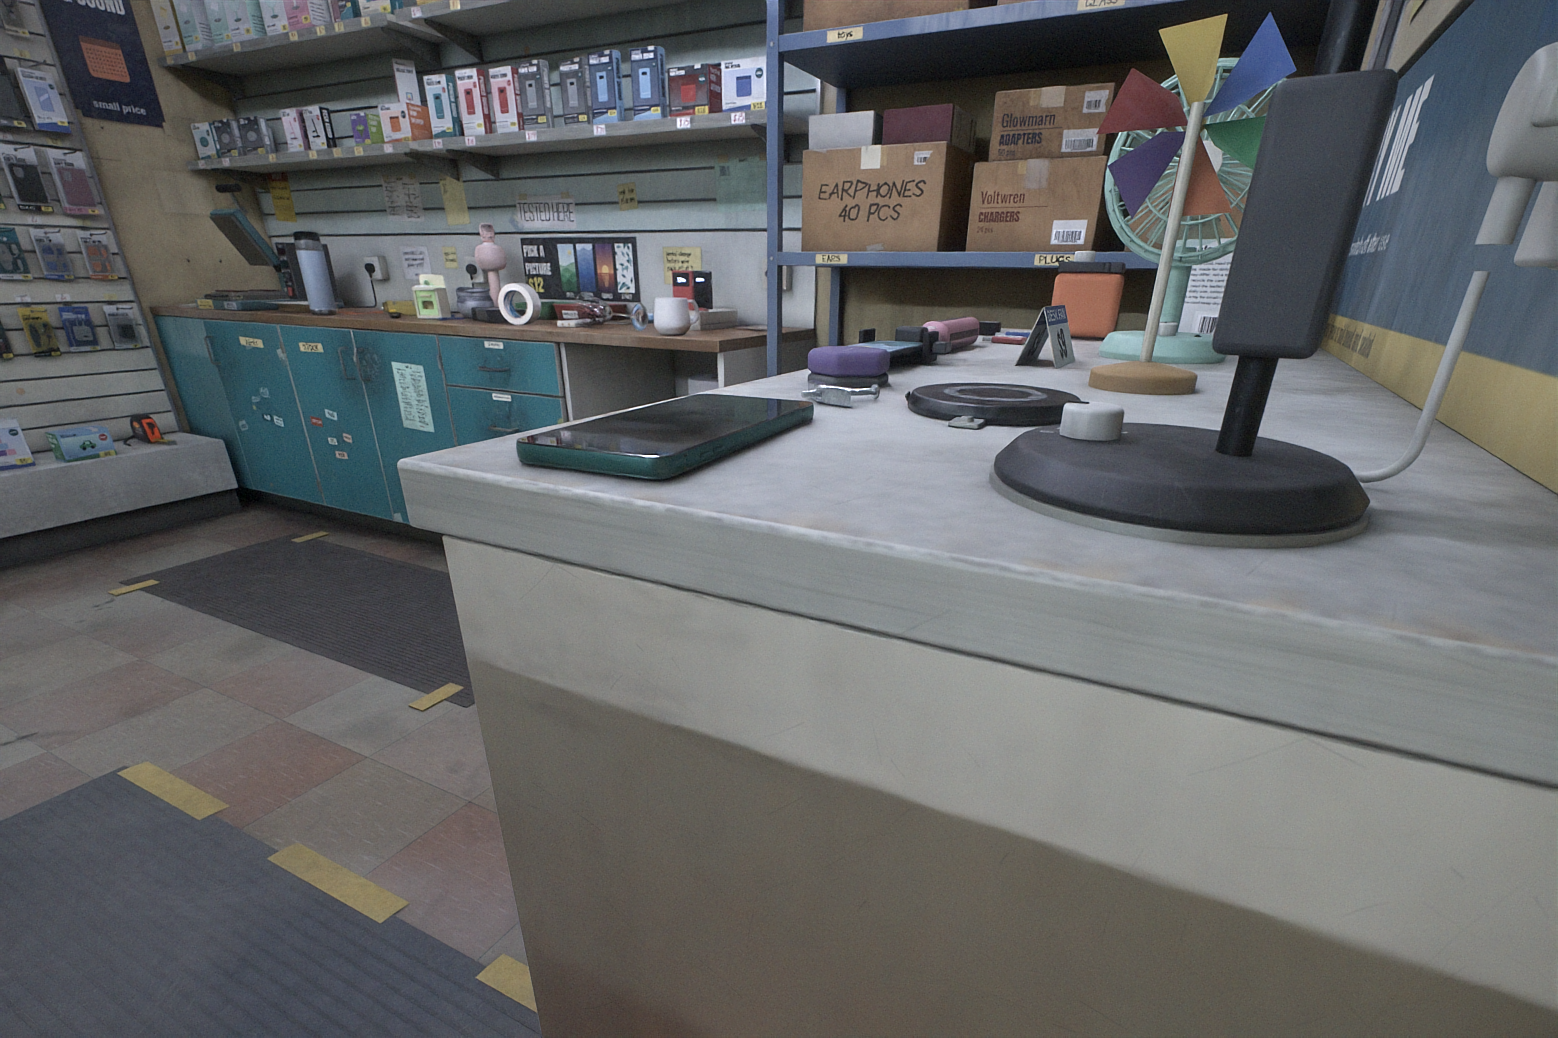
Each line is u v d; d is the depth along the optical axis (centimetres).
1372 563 21.0
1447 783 17.4
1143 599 19.0
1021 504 25.8
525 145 232.8
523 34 234.2
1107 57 165.9
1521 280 35.7
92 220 272.5
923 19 150.4
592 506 26.7
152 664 190.3
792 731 26.3
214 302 276.7
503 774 36.1
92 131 269.0
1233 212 147.0
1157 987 23.3
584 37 225.4
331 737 161.8
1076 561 20.8
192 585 236.7
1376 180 77.8
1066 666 20.7
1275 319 23.0
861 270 215.5
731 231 229.1
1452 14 61.4
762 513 24.6
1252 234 22.6
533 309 222.8
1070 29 147.5
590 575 28.1
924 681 23.0
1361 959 20.0
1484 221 24.0
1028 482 25.6
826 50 163.7
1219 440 25.9
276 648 199.1
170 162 290.5
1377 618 17.6
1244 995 22.0
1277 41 45.0
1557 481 28.1
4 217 252.7
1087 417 27.5
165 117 286.3
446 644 201.6
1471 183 46.5
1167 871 21.6
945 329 74.3
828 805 26.9
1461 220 46.8
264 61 274.5
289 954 110.2
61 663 190.1
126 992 104.1
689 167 225.7
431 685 181.8
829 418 40.9
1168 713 19.9
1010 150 160.8
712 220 228.5
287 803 141.7
